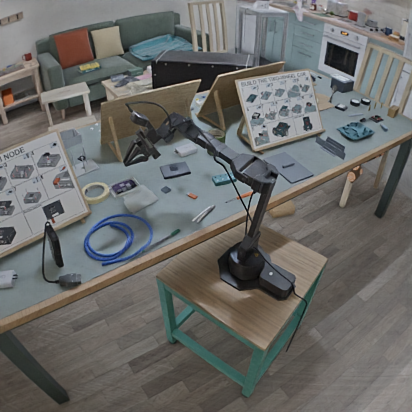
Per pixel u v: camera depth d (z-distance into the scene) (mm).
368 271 1920
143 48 3692
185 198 1262
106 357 1525
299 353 1551
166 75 2459
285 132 1543
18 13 2997
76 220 1140
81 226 1147
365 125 1739
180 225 1156
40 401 1316
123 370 1480
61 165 1114
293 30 3888
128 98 1295
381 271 1916
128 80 2941
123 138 1589
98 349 1555
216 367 1393
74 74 3193
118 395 1385
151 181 1338
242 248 1139
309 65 3928
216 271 1261
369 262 1971
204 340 1612
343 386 1406
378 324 1647
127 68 3376
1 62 3242
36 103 3727
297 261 1296
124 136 1565
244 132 1634
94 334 1616
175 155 1477
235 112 1797
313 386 1419
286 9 3771
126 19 3593
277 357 1540
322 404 1347
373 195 2459
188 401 1379
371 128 1717
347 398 1358
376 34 3007
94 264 1024
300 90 1559
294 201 2394
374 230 2178
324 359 1520
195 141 1036
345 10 3538
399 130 1723
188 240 1105
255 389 1421
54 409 1297
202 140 1014
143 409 1342
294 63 4121
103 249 1071
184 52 2536
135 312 1723
